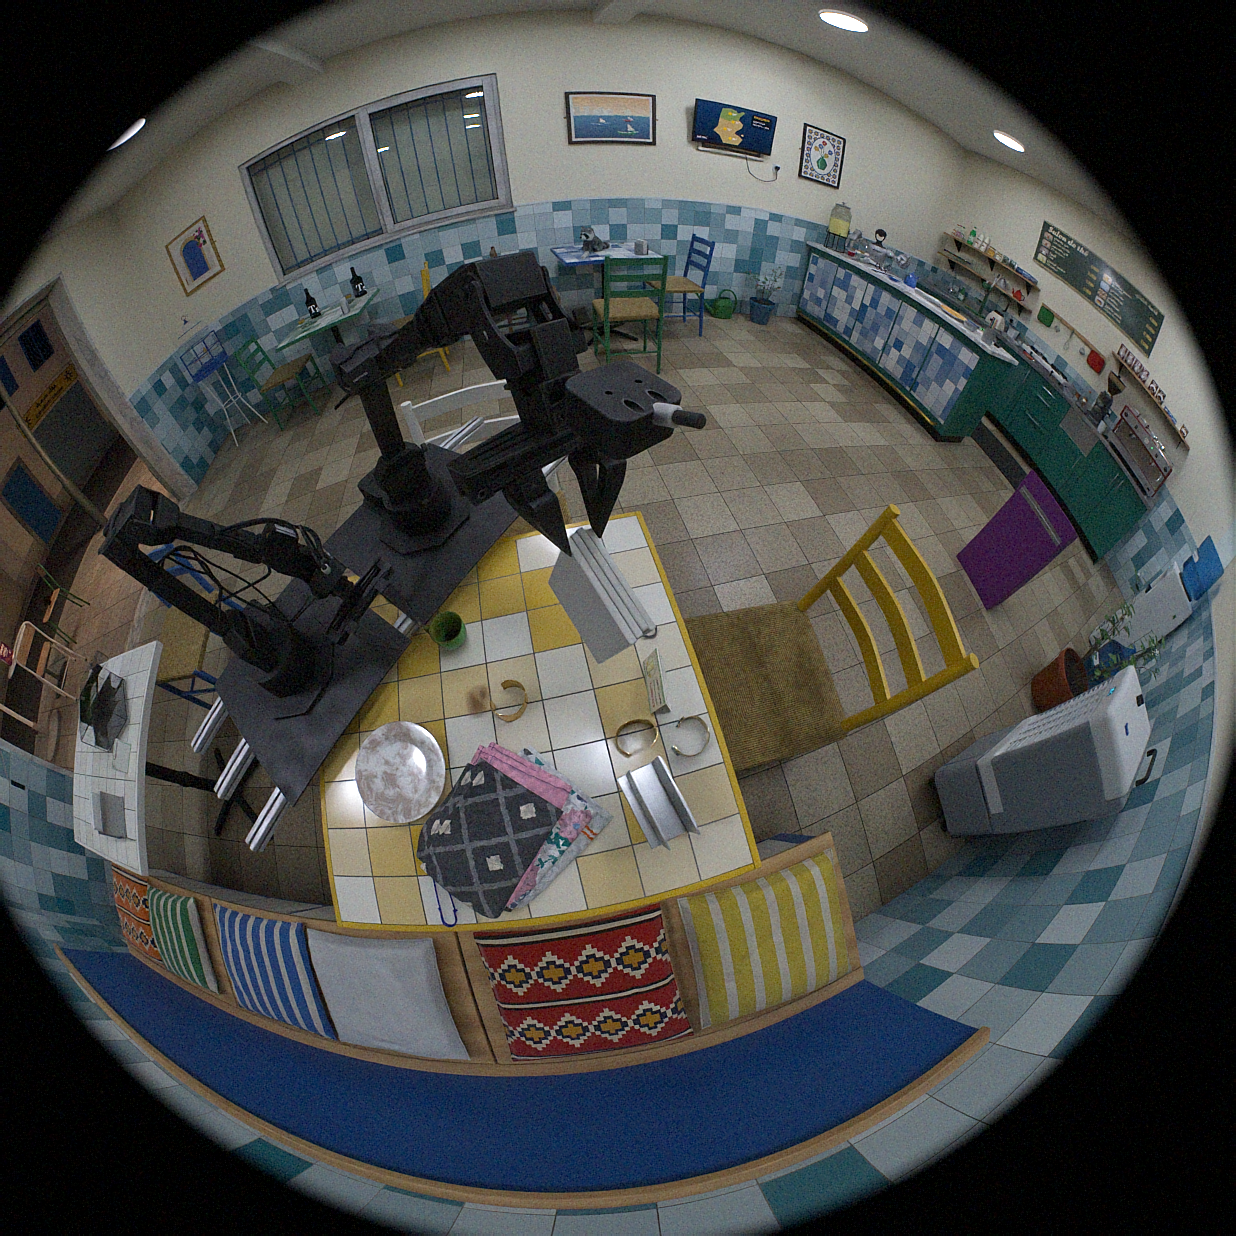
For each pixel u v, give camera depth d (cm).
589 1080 43.5
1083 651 119.7
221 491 220.2
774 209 208.3
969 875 70.1
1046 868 40.5
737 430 206.8
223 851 101.0
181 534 31.9
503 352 19.5
